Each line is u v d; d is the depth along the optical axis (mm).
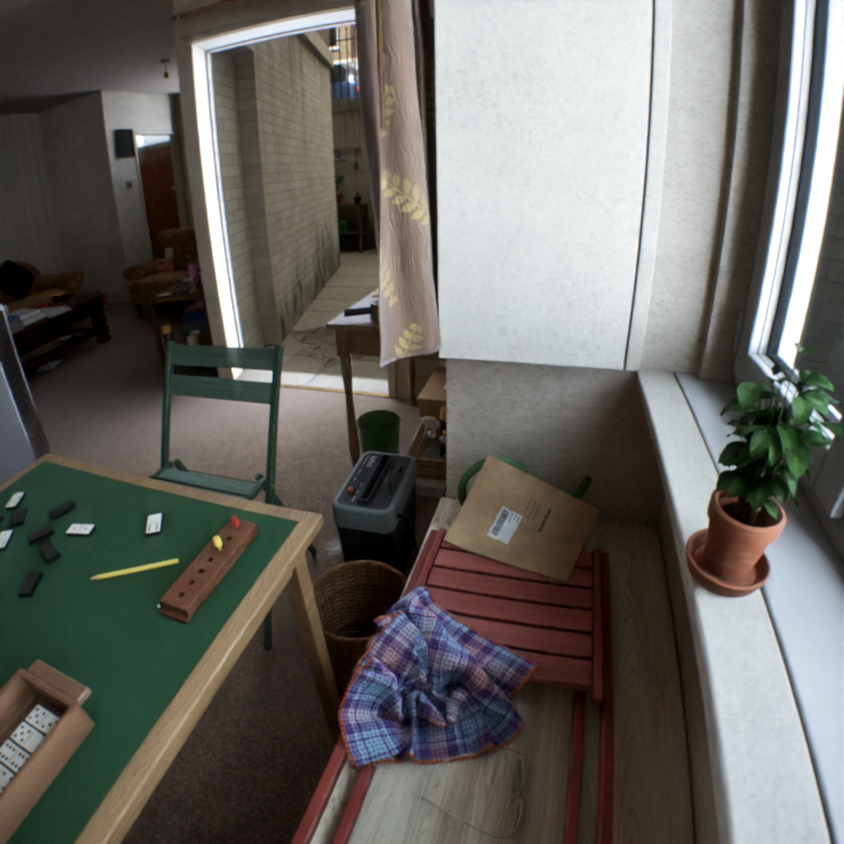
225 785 988
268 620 1344
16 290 4354
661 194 841
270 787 996
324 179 5370
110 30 2669
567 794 601
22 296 4429
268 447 1315
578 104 731
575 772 625
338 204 7450
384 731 681
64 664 513
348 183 7424
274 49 3179
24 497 824
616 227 816
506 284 904
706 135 767
